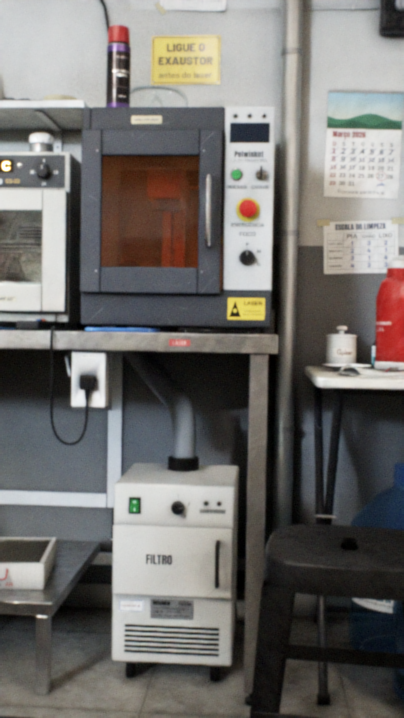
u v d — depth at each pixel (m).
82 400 1.825
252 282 1.924
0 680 1.955
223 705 1.845
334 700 1.879
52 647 2.160
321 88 2.377
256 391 1.812
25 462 2.482
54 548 2.164
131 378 2.448
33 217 2.376
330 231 2.388
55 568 2.142
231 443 2.433
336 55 2.371
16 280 2.386
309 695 1.903
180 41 2.400
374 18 2.359
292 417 2.352
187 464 2.105
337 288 2.394
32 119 2.320
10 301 2.052
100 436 2.462
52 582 2.025
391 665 1.643
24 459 2.481
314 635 2.276
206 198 1.865
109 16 2.415
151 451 2.452
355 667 2.065
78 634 2.254
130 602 1.942
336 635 2.279
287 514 2.356
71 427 2.467
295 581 1.375
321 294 2.398
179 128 1.924
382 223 2.376
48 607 1.875
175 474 2.062
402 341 2.166
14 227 2.381
